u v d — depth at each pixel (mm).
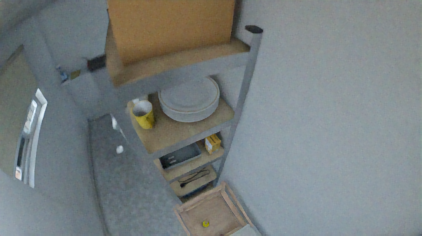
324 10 211
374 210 183
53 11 879
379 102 173
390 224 116
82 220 926
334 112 285
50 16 890
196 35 385
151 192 1654
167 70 339
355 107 230
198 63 365
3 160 281
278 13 316
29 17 590
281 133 478
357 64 198
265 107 509
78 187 1175
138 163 1886
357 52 188
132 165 1857
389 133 159
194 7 322
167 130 602
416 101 88
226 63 412
